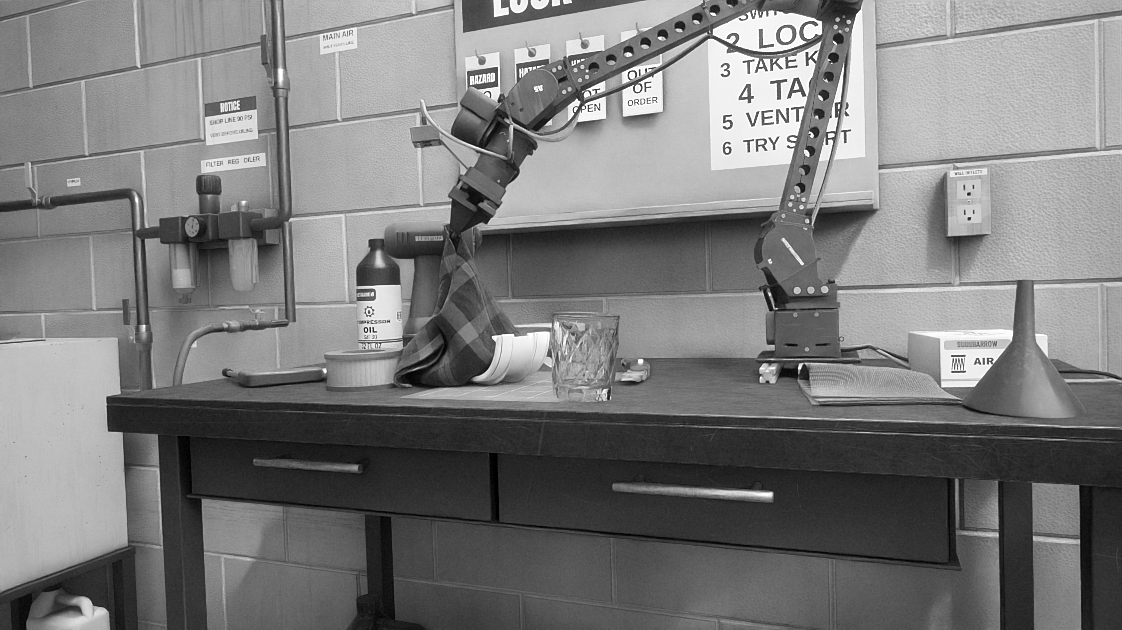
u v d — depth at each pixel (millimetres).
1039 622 1219
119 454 1881
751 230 1362
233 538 1846
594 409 826
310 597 1765
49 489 1719
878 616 1308
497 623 1586
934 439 693
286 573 1789
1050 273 1195
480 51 1534
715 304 1392
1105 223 1166
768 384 984
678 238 1412
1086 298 1179
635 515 853
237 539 1841
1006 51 1206
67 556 1754
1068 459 655
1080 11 1167
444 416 886
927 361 946
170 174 1876
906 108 1262
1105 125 1161
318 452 1014
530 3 1489
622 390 972
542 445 839
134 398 1070
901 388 836
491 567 1586
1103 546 682
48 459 1718
